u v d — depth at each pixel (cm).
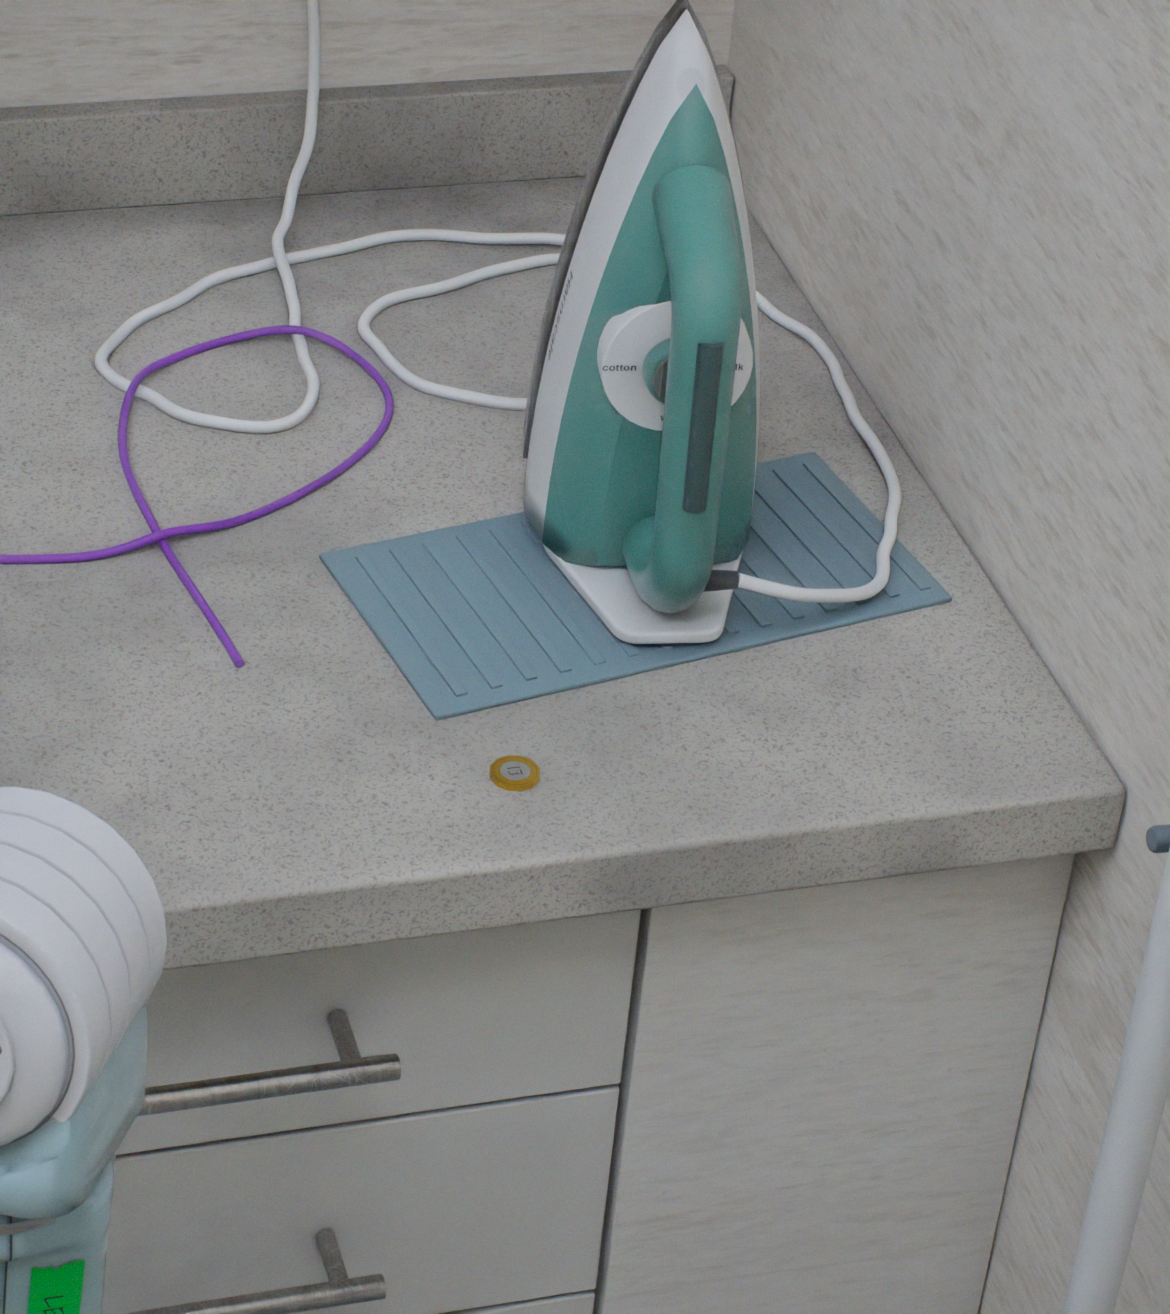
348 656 160.2
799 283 193.0
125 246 189.9
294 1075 152.1
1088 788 156.3
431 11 193.8
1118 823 157.8
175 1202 160.4
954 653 164.1
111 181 192.1
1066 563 161.4
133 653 159.1
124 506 169.0
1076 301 157.4
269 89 193.8
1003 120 163.4
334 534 168.4
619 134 158.2
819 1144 170.1
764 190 197.1
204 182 193.8
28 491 169.4
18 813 96.7
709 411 152.4
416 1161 163.3
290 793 151.5
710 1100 166.0
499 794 152.6
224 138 192.5
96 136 190.2
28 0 186.5
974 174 167.4
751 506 167.2
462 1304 170.1
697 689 160.2
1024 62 160.4
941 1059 168.9
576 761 155.0
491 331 185.4
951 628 165.8
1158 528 151.4
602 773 154.4
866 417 181.1
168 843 148.1
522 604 164.2
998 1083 171.1
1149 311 150.2
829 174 186.7
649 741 156.6
